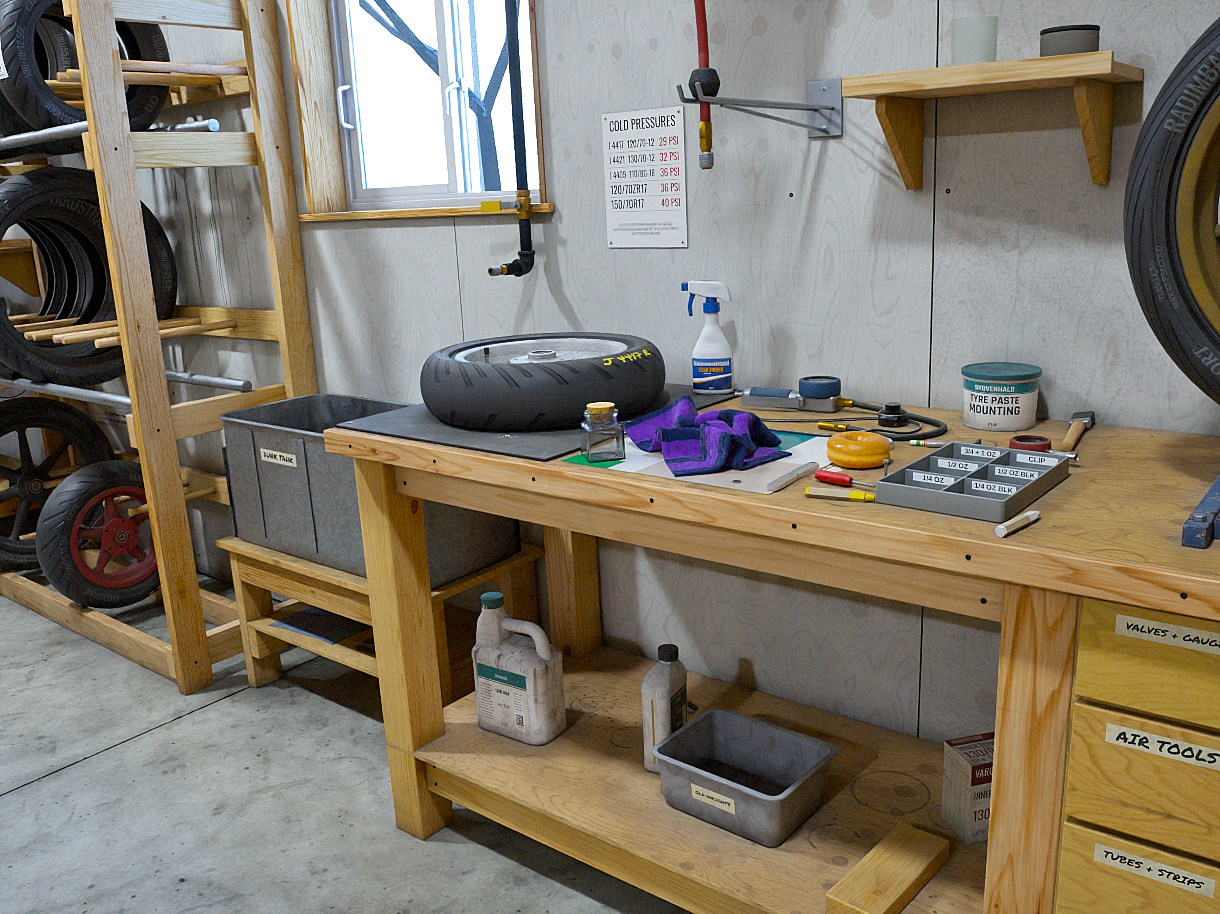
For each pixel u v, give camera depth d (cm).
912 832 169.7
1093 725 119.2
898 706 208.4
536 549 260.3
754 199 203.0
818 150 192.3
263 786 238.5
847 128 187.8
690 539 155.9
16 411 357.7
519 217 234.8
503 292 251.1
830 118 188.7
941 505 129.5
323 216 284.2
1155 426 166.6
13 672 304.2
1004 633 125.5
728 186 205.9
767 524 137.7
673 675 195.4
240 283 320.7
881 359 194.0
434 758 207.1
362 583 242.7
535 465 162.8
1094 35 149.1
